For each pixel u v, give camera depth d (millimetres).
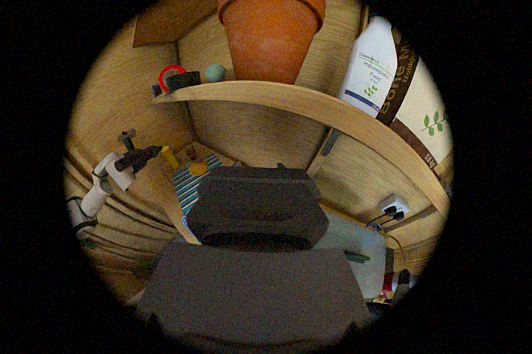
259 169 89
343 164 271
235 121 407
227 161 552
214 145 637
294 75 99
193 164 412
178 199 360
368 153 196
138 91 208
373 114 63
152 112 338
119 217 237
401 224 156
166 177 433
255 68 86
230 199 55
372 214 283
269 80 97
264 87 52
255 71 89
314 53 127
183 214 322
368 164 211
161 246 607
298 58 76
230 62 229
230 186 67
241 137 454
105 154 151
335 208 413
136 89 193
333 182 336
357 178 261
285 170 89
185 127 594
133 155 166
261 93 56
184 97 97
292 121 286
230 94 67
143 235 417
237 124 413
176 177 439
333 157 280
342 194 340
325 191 387
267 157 451
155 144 435
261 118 337
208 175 75
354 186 285
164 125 445
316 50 119
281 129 326
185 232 275
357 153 221
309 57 140
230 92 66
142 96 242
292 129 304
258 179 74
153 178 413
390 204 172
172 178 431
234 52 76
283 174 81
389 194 190
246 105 329
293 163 393
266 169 90
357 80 52
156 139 430
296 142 327
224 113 406
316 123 249
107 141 150
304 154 339
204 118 504
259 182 73
